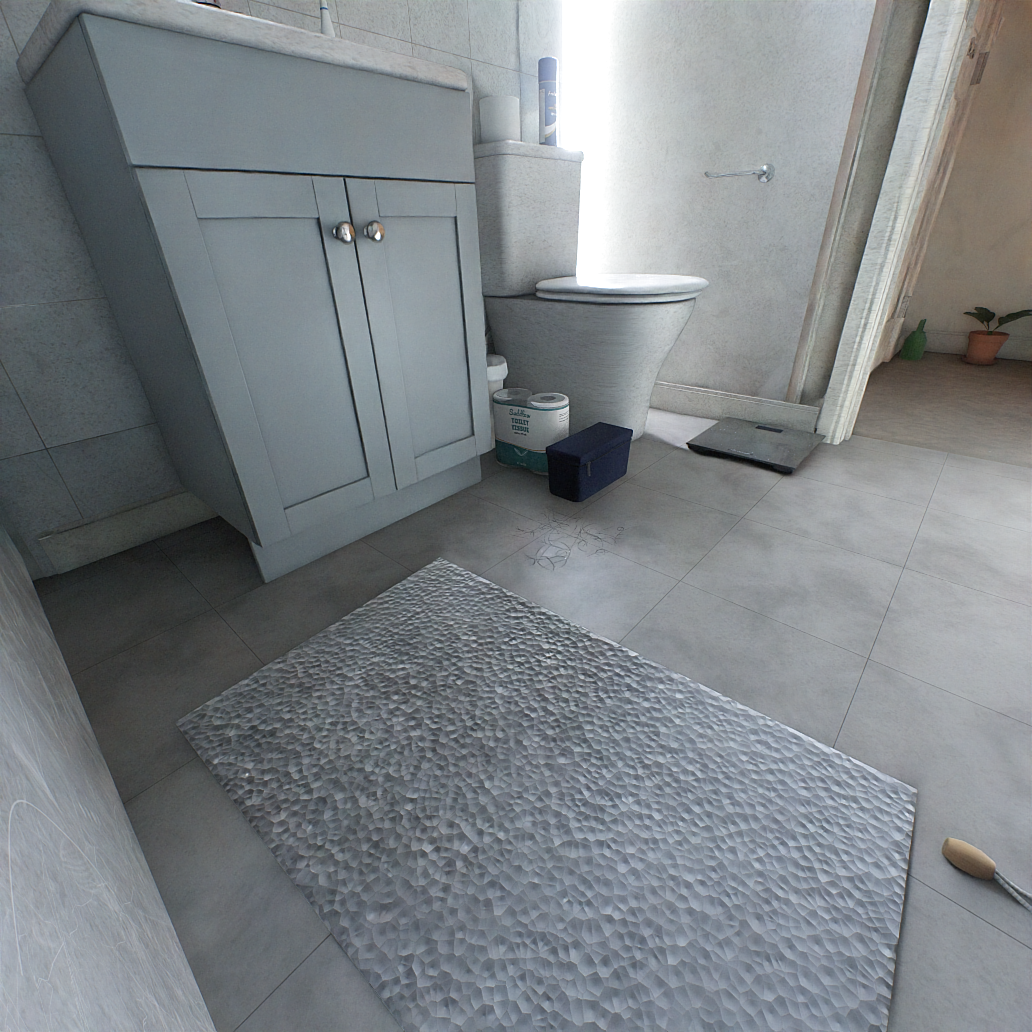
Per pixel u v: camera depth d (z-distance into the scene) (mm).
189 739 666
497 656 780
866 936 458
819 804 565
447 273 1016
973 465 1327
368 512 1103
